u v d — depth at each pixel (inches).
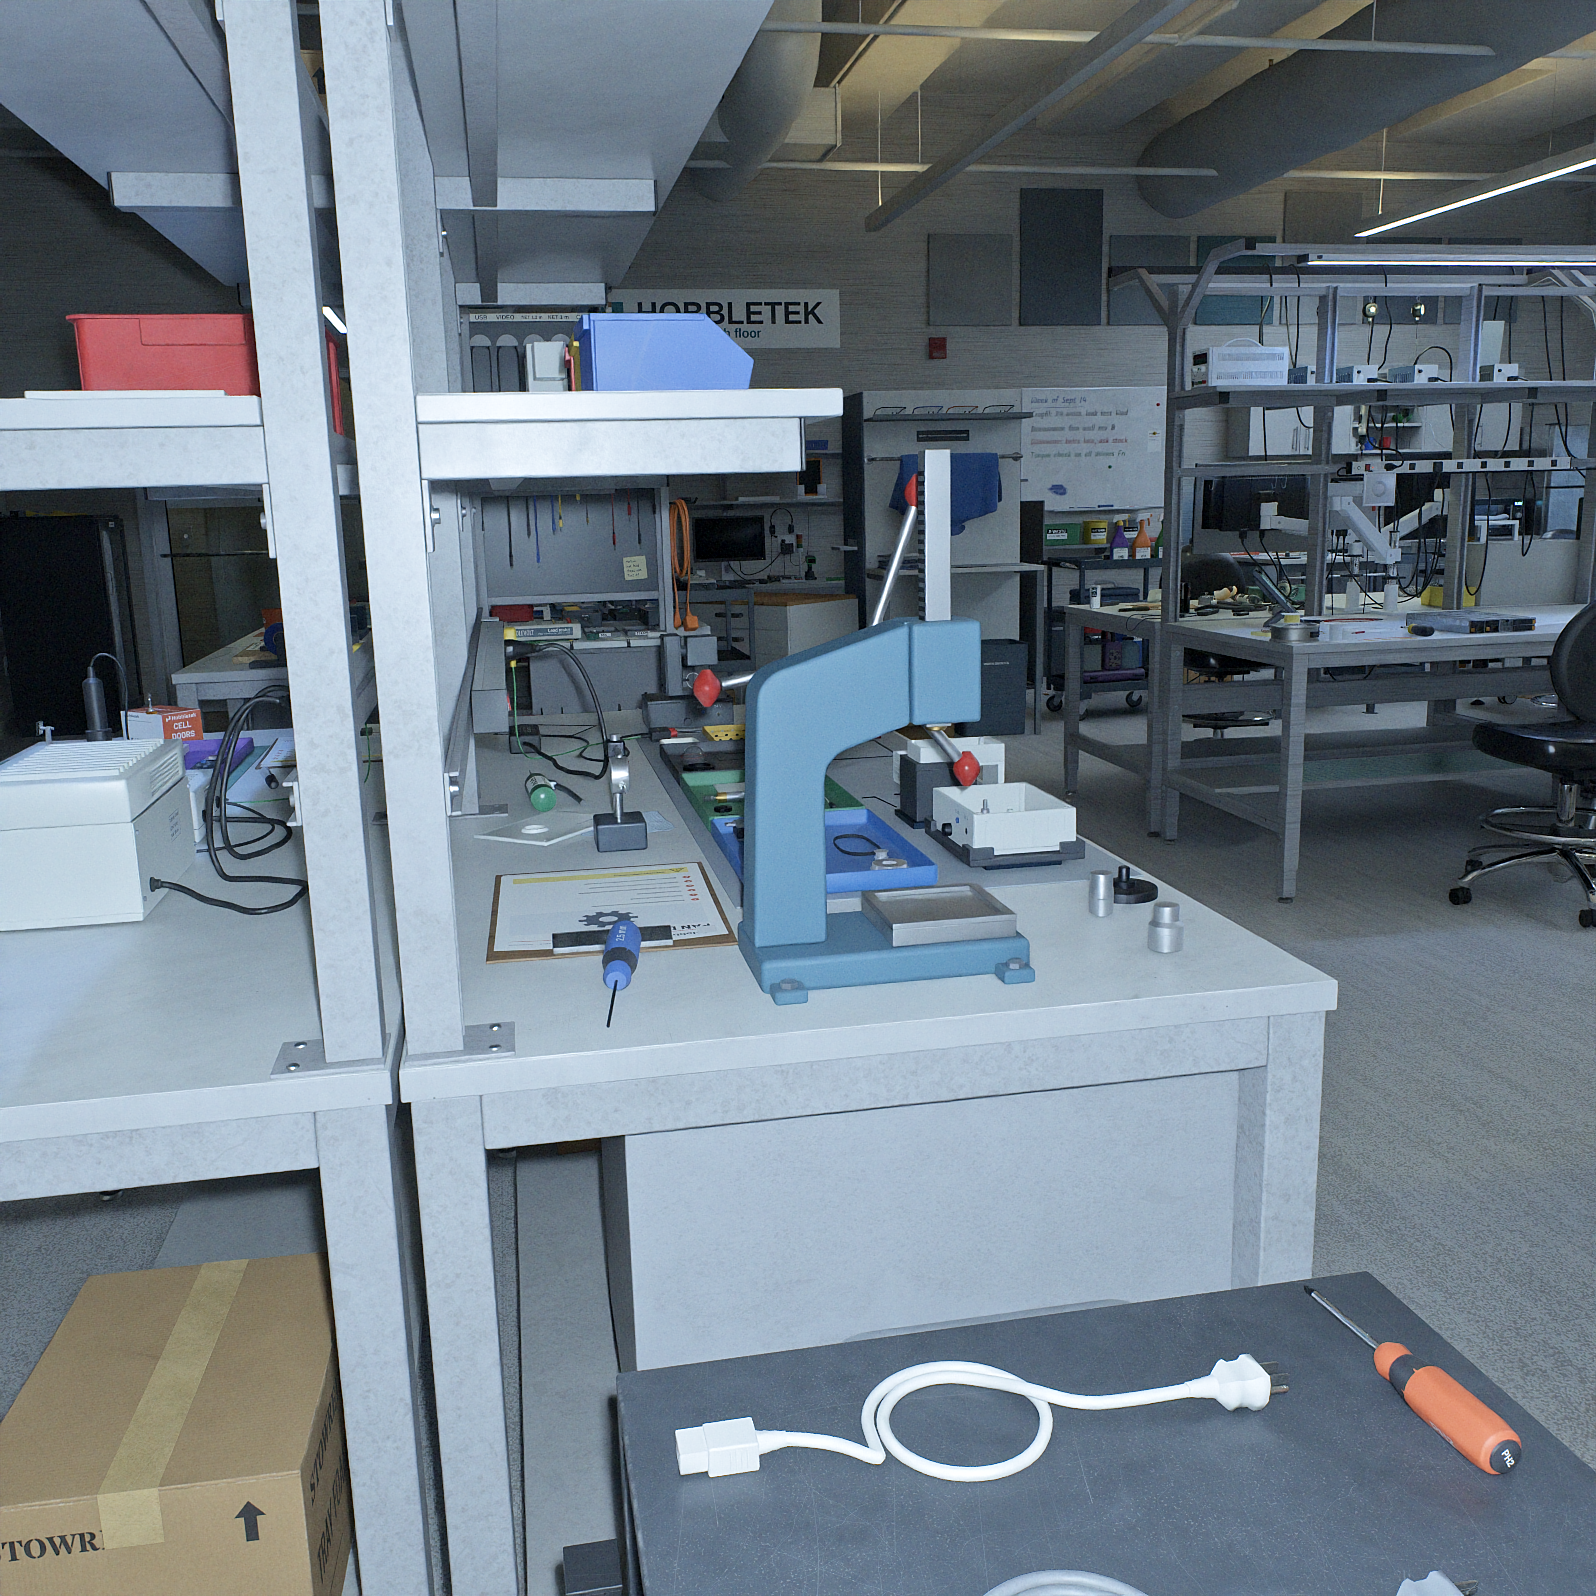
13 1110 39.87
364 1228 42.70
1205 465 221.11
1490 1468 32.14
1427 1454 33.05
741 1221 47.43
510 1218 106.40
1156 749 215.04
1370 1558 29.90
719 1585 29.64
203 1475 48.17
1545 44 256.46
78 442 37.65
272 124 37.02
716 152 329.62
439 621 73.53
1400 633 184.74
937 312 392.10
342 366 366.94
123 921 57.34
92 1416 51.49
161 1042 44.49
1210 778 203.21
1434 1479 32.22
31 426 37.05
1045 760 282.41
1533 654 180.96
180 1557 48.23
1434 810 230.47
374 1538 44.71
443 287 102.39
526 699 311.68
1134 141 394.43
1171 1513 31.37
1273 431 404.69
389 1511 44.63
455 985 42.34
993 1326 38.60
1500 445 418.93
